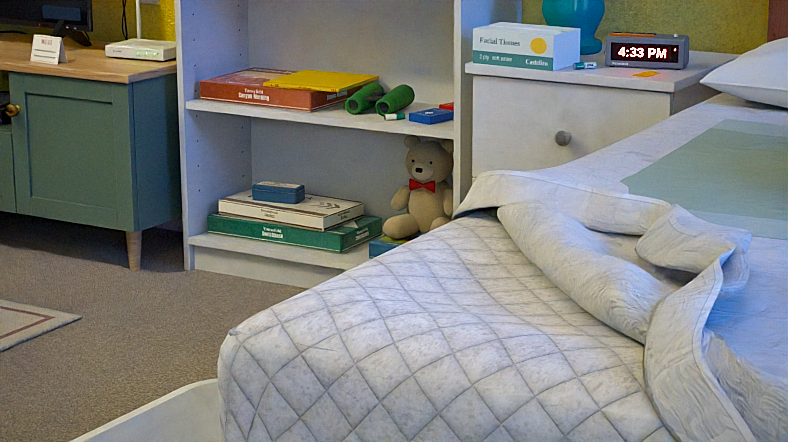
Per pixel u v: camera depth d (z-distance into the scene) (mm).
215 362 3740
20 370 3698
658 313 1889
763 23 3829
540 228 2226
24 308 4095
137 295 4222
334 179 4479
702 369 1755
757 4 3826
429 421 1924
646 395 1805
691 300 1895
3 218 4960
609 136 3608
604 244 2257
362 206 4379
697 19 3906
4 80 5039
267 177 4589
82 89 4308
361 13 4326
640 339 1903
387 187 4400
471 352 1923
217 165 4474
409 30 4265
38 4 4590
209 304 4148
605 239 2310
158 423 2725
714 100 3343
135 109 4267
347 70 4385
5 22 4666
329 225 4269
